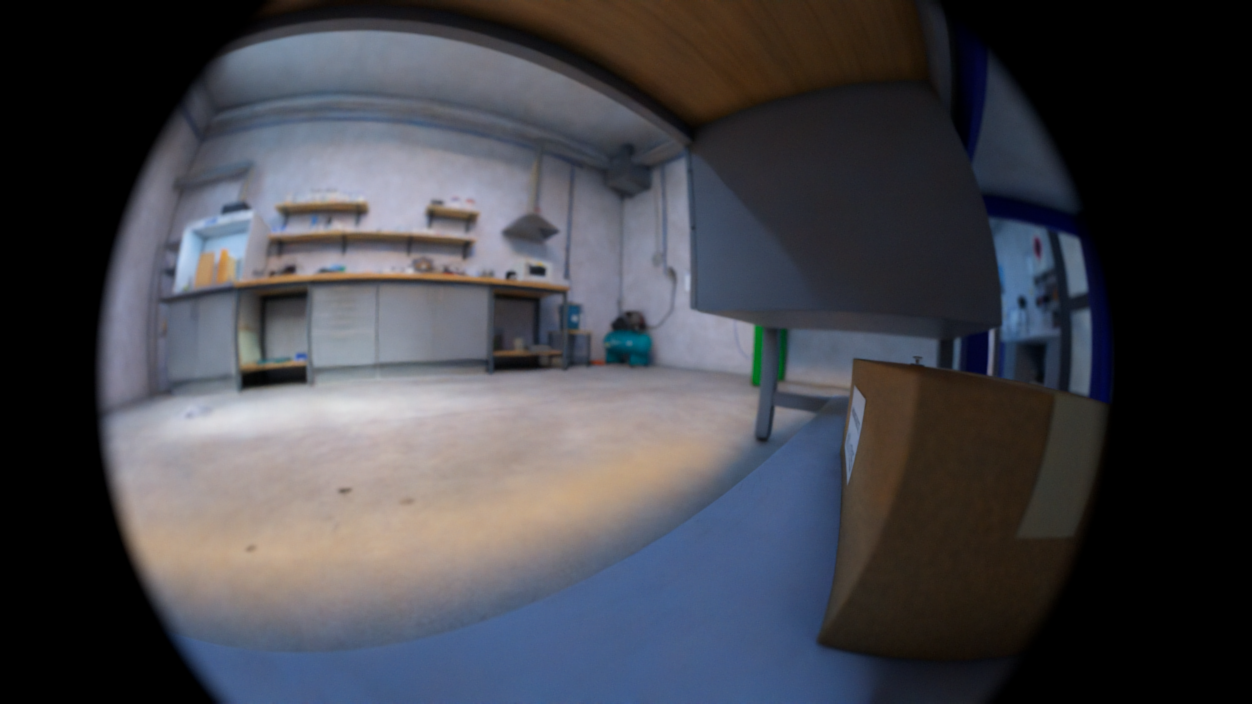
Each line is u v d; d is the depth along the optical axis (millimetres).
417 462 669
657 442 937
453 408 1285
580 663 79
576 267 3913
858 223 313
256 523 230
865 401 156
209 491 197
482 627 92
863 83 195
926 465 52
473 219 2884
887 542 58
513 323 3441
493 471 676
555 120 3019
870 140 244
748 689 58
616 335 3956
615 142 3596
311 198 1543
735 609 104
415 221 2485
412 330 2133
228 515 192
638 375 2839
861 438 148
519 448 846
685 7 177
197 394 736
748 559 140
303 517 317
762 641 81
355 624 175
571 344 3830
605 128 3240
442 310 2282
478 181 2838
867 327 500
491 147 2823
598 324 4274
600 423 1151
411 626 209
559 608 110
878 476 85
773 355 875
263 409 850
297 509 330
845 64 177
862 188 289
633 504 557
